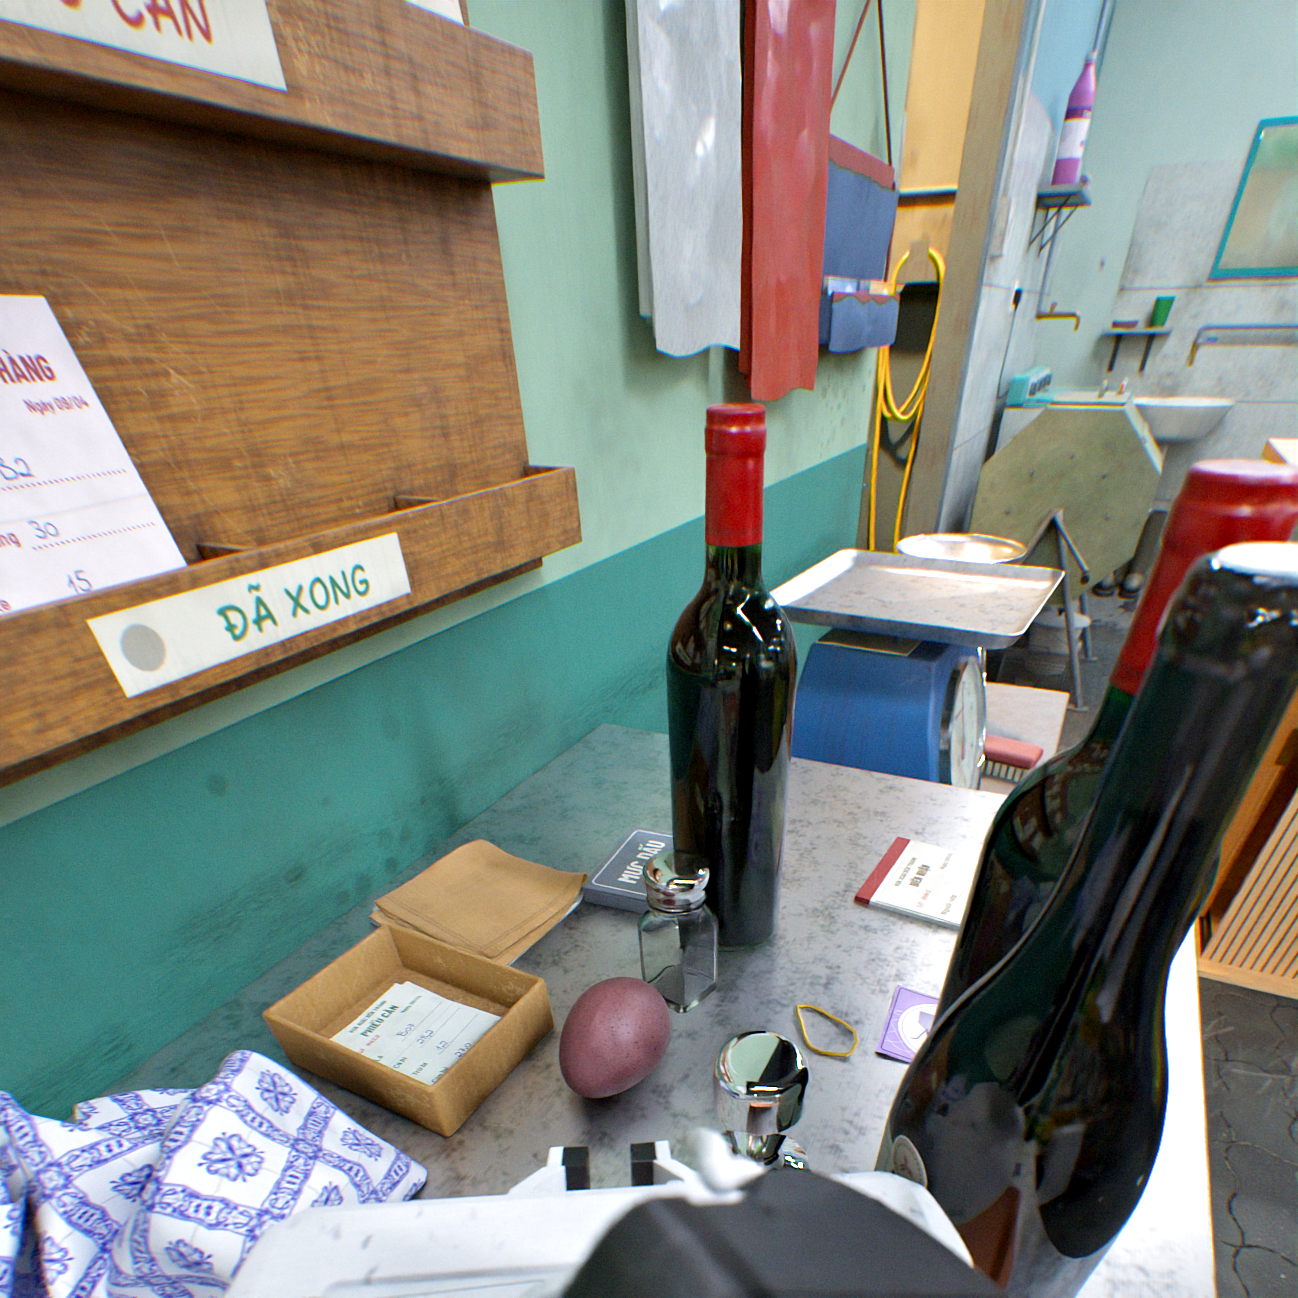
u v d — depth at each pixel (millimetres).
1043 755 1316
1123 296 3452
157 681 361
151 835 431
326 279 425
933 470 2447
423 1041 451
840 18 903
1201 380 3513
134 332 351
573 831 651
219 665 386
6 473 315
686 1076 437
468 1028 459
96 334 339
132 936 436
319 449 448
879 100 1070
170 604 357
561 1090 431
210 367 384
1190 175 3158
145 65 296
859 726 942
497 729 683
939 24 2311
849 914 554
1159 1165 387
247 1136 305
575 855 621
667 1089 430
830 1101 422
